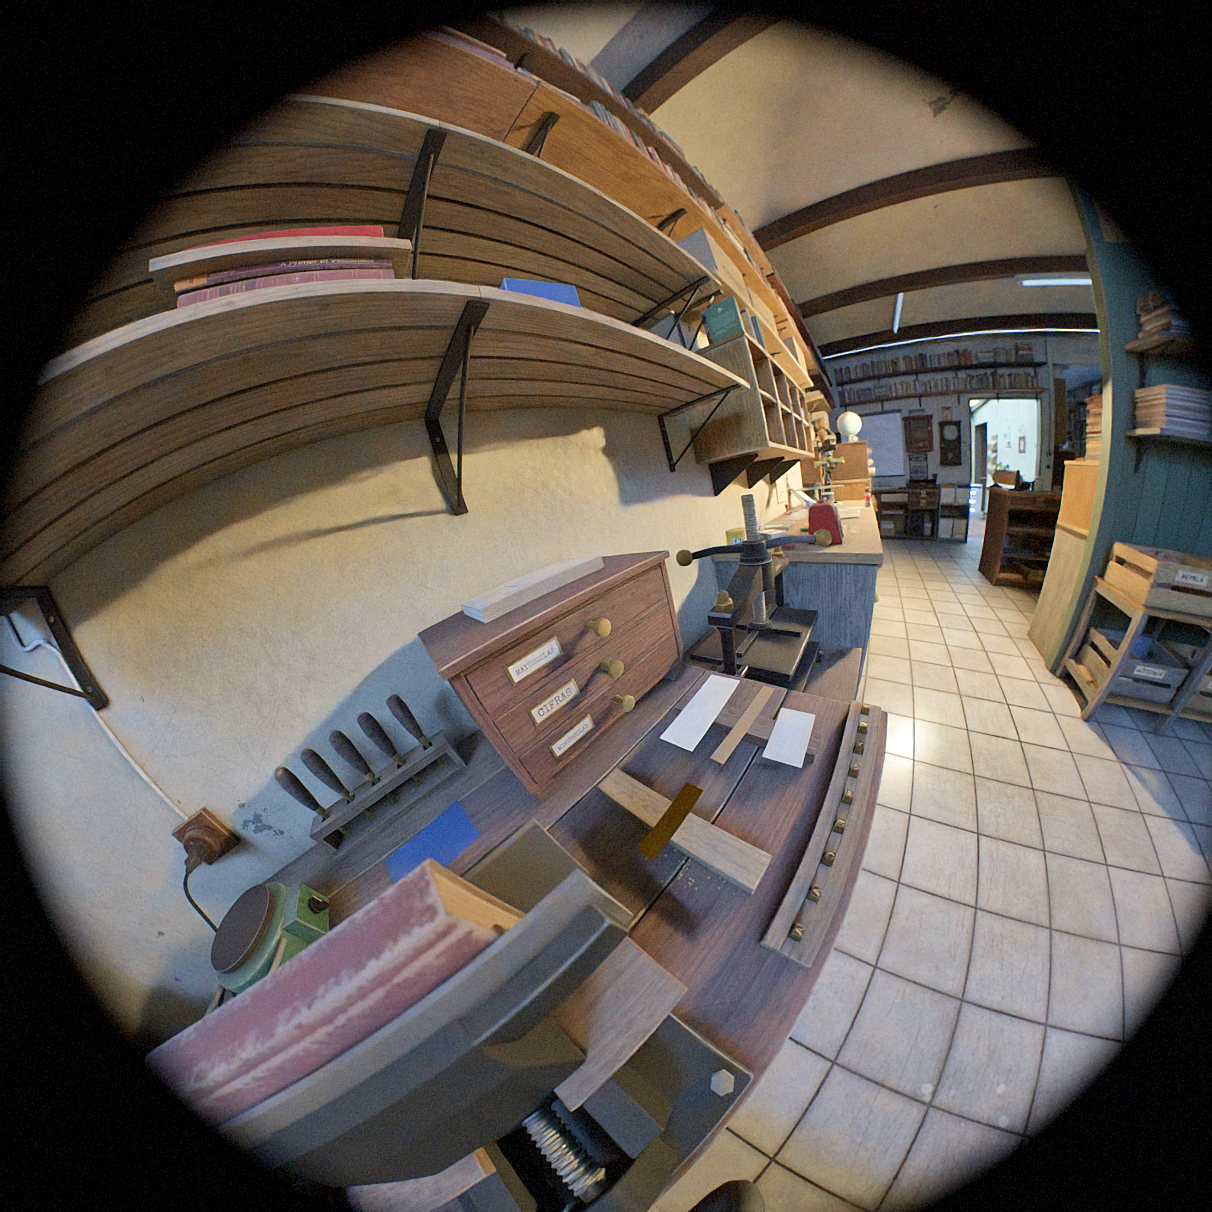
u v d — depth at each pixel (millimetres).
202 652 171
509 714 283
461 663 232
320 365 135
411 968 52
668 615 457
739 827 247
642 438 718
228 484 166
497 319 200
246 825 201
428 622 431
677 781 320
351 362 157
